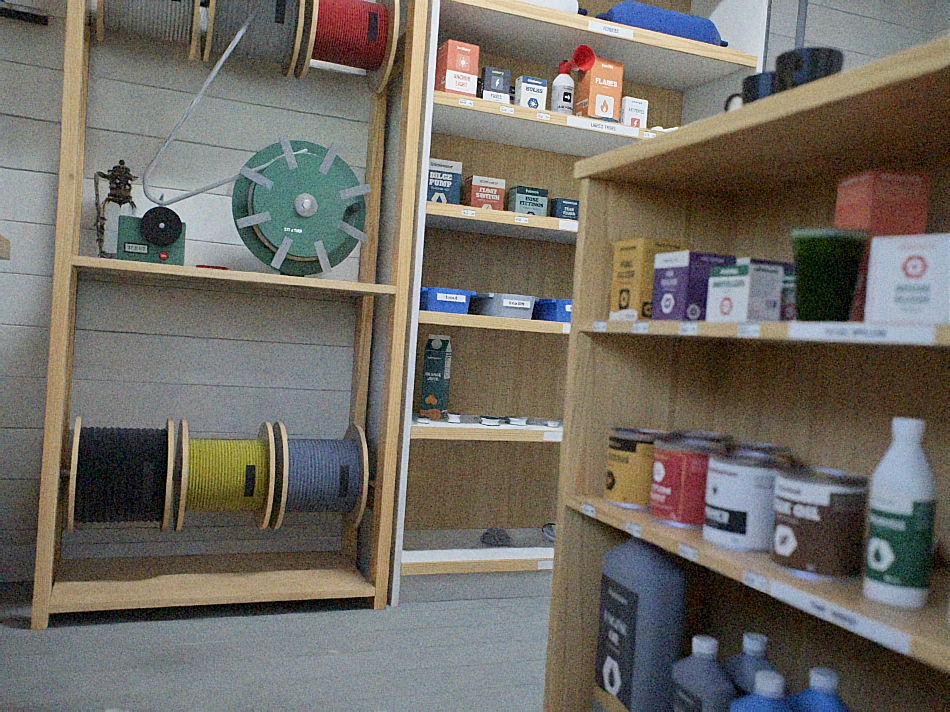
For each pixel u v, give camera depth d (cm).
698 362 164.6
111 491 220.6
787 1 330.0
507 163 290.1
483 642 219.2
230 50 225.5
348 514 254.9
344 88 270.3
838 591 103.0
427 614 237.8
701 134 122.4
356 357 271.2
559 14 251.8
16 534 243.3
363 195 249.9
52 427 206.7
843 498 107.0
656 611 139.5
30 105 239.4
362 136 273.1
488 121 261.0
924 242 96.9
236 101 258.9
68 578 229.1
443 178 267.6
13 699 171.1
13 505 242.6
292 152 234.9
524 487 298.4
